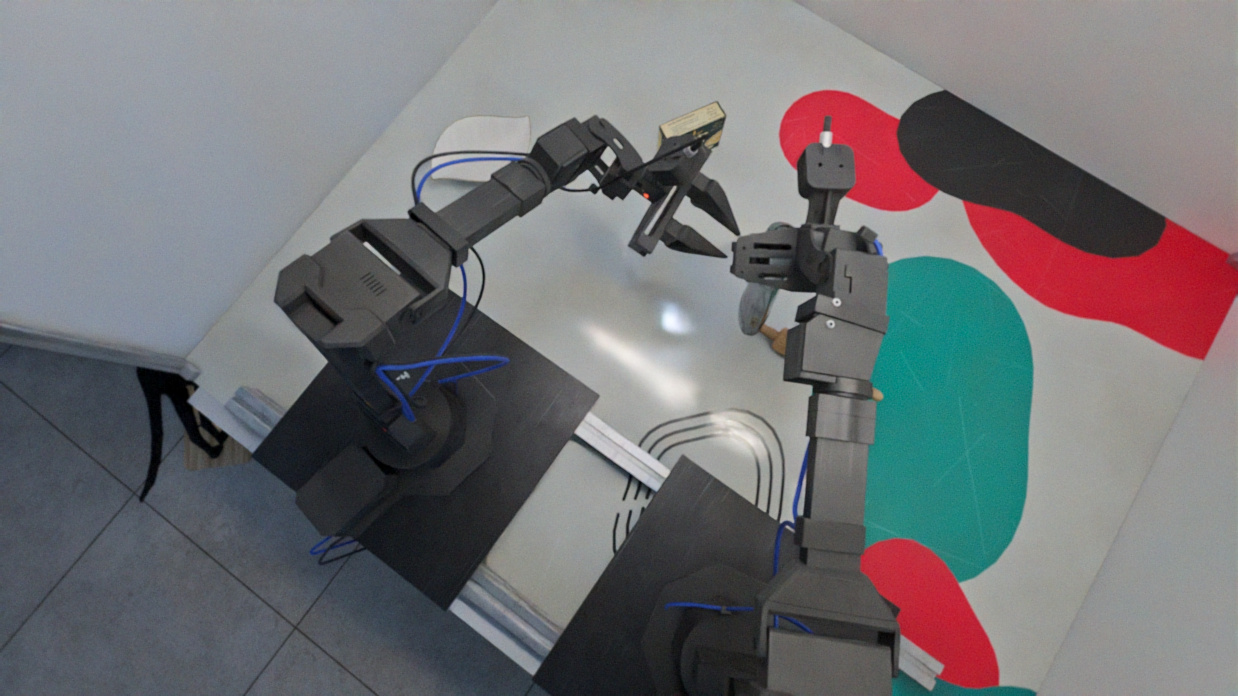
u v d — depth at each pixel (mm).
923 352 928
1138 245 966
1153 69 798
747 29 1053
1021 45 880
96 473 1579
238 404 871
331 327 462
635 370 922
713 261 960
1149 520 834
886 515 875
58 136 597
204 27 656
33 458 1587
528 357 879
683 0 1066
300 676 1474
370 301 461
